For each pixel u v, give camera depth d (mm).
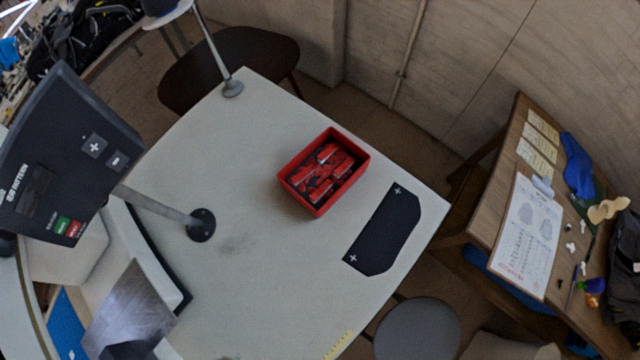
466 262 825
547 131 551
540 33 485
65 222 115
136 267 243
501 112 866
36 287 491
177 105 911
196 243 384
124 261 280
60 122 86
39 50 398
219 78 965
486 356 686
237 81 528
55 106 77
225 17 1766
